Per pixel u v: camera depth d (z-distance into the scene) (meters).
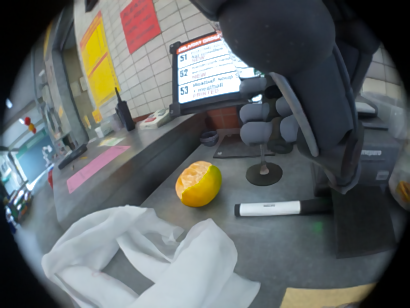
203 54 0.275
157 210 0.254
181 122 0.405
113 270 0.154
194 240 0.093
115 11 0.387
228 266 0.090
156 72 0.520
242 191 0.243
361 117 0.137
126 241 0.148
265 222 0.181
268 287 0.108
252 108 0.075
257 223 0.184
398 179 0.106
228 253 0.092
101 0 0.345
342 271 0.083
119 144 0.415
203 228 0.109
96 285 0.081
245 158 0.322
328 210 0.151
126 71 0.582
